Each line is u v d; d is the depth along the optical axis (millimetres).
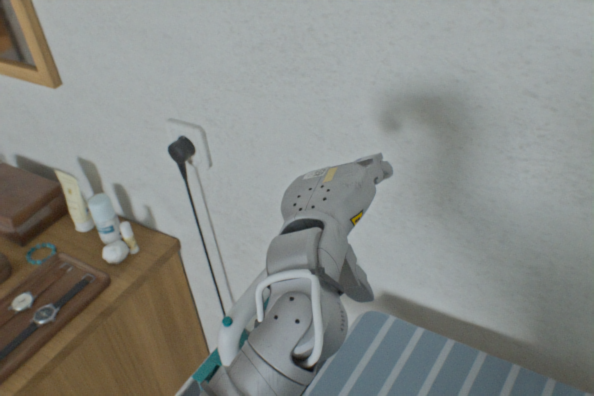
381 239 915
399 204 855
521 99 668
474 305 884
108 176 1266
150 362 1285
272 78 856
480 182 759
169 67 966
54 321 1100
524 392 798
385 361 861
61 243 1278
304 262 488
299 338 468
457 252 845
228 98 929
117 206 1317
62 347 1059
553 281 781
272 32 810
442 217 825
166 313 1288
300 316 470
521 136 693
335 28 751
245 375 473
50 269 1210
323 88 815
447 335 954
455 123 731
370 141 821
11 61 1201
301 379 474
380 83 759
